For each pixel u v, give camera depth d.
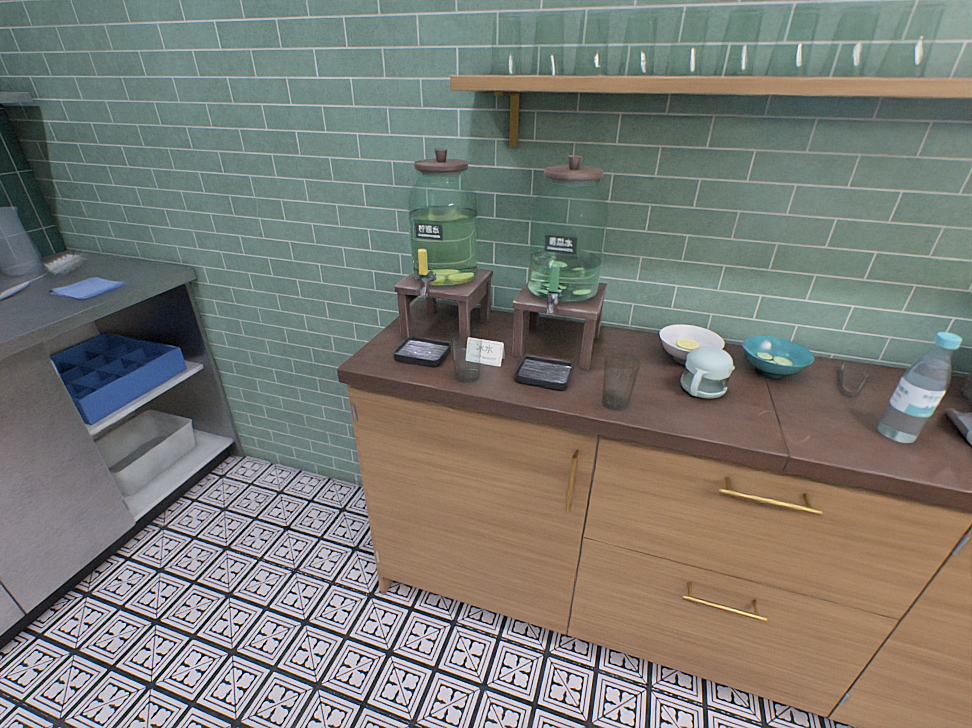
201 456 2.097
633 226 1.227
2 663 1.463
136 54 1.437
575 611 1.373
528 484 1.193
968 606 0.968
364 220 1.465
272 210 1.553
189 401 2.167
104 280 1.657
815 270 1.145
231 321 1.860
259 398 2.030
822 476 0.902
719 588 1.158
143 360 1.901
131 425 2.282
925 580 0.971
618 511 1.142
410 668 1.452
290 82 1.330
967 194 0.989
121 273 1.732
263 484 2.106
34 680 1.422
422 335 1.322
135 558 1.782
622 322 1.361
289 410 2.007
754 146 1.065
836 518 0.968
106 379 1.778
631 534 1.164
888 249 1.078
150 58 1.429
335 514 1.963
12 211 1.771
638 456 1.048
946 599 0.977
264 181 1.510
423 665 1.460
